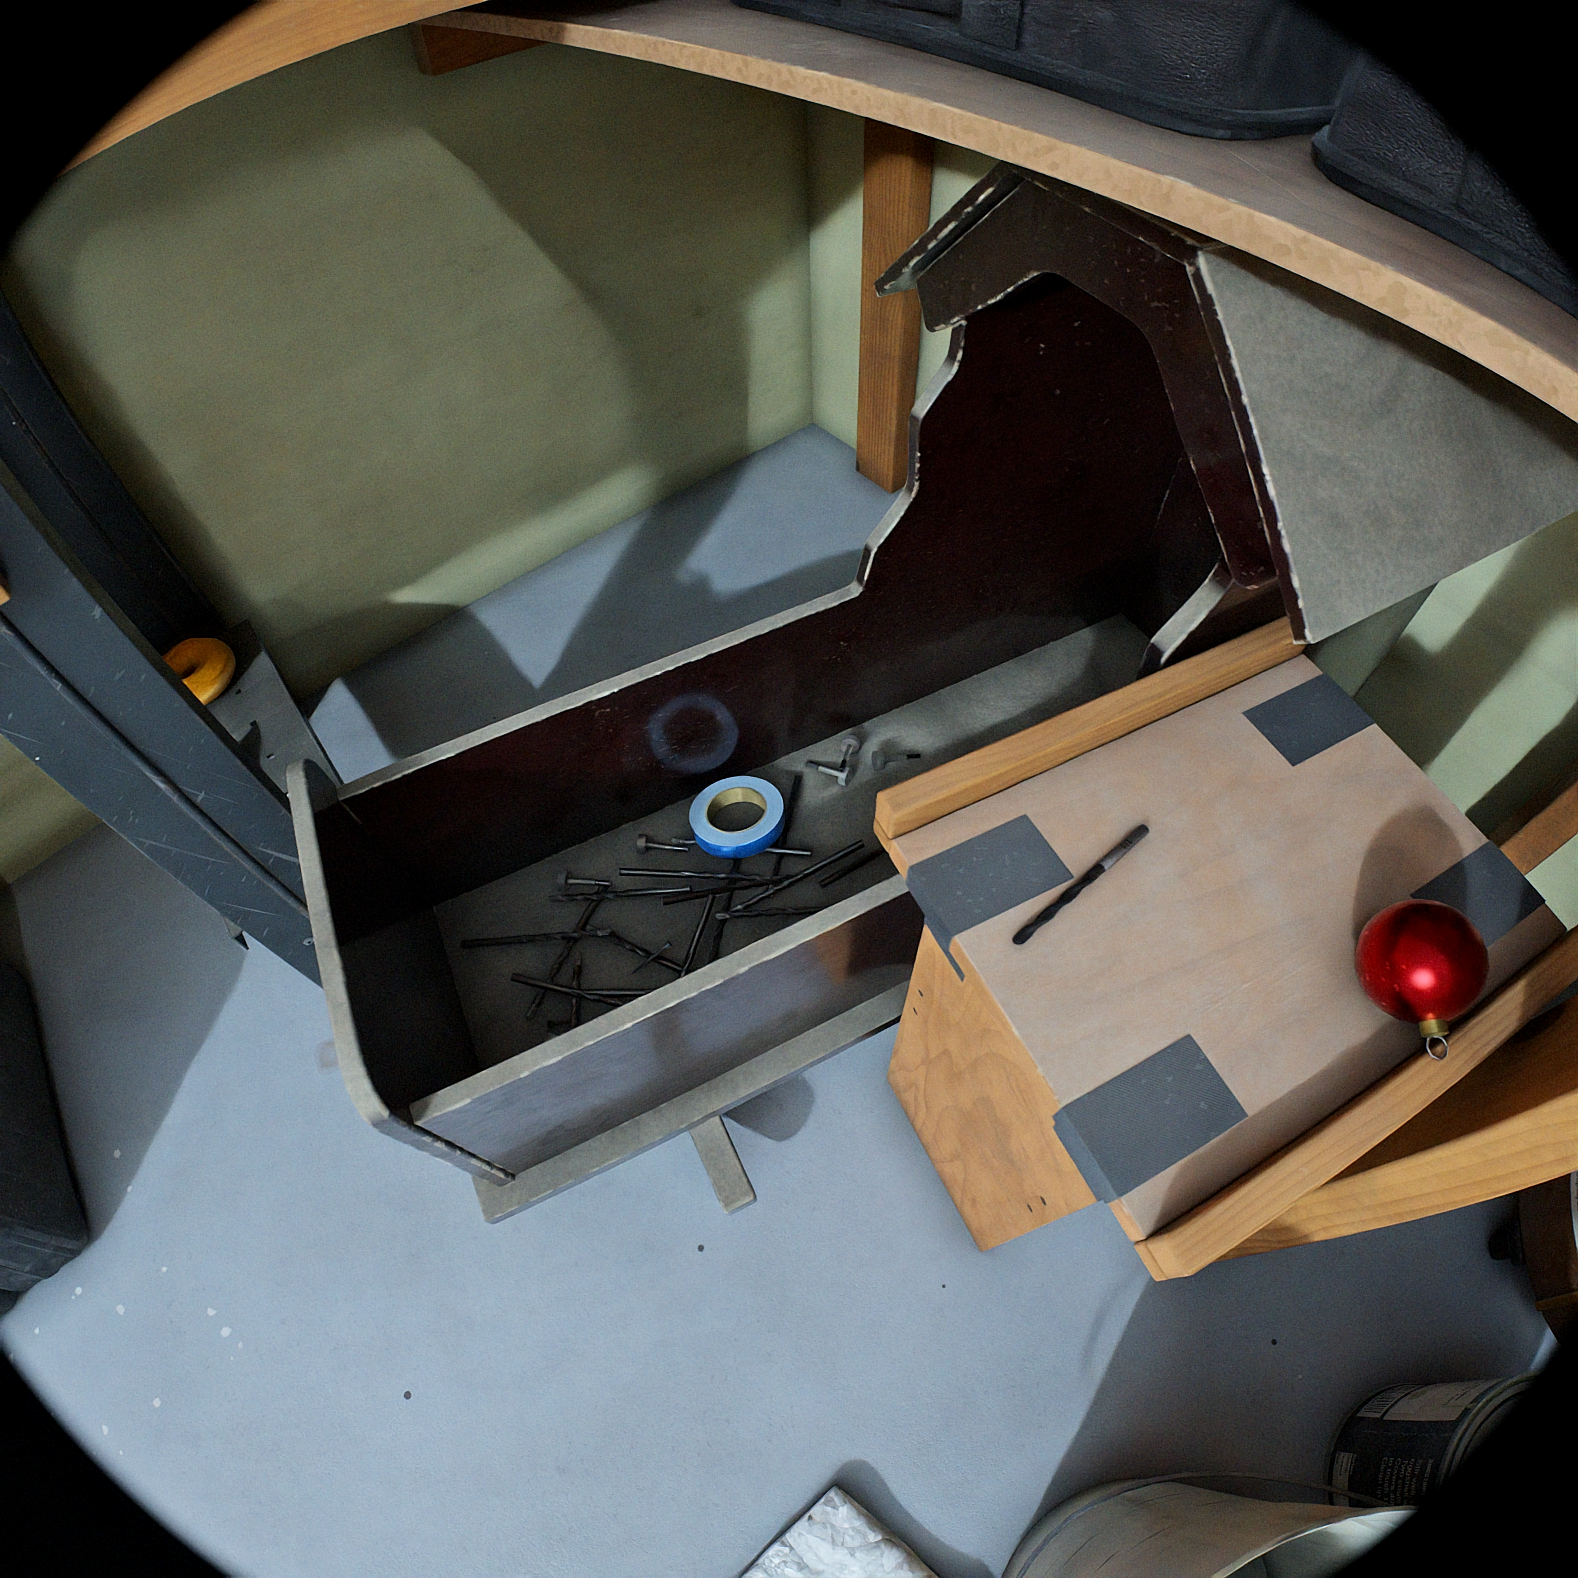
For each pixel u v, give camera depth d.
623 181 0.973
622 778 0.808
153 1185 0.796
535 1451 0.666
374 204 0.815
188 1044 0.883
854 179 1.070
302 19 0.300
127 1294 0.734
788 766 0.901
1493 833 0.812
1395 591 0.409
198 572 0.950
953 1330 0.709
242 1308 0.731
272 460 0.927
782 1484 0.648
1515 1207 0.718
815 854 0.839
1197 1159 0.353
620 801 0.835
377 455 1.010
